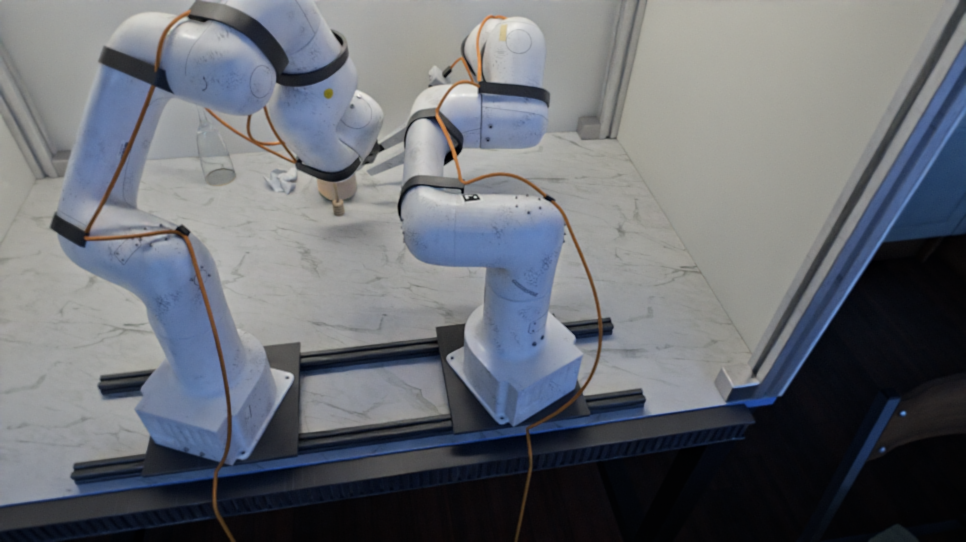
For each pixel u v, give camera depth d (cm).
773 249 83.7
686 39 100.4
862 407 185.3
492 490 162.5
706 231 100.3
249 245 104.3
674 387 86.4
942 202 208.4
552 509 159.3
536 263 65.6
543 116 77.1
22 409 80.1
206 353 66.6
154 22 59.5
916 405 92.0
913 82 55.0
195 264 58.9
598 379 86.9
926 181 199.6
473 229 63.3
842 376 193.4
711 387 86.6
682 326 94.6
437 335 88.2
